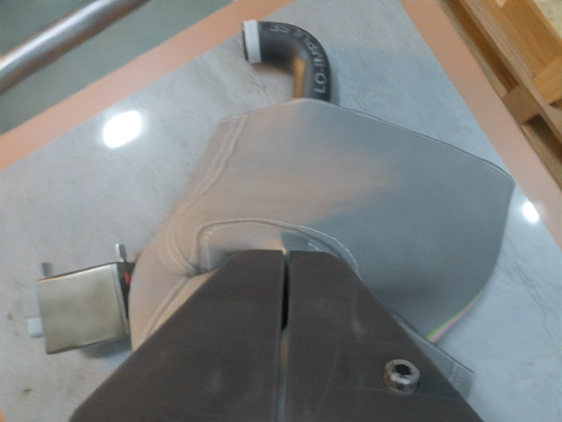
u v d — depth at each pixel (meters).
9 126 1.205
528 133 1.105
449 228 0.215
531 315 0.274
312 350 0.090
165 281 0.248
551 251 0.276
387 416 0.076
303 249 0.132
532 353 0.271
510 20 0.978
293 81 0.283
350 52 0.295
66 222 0.296
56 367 0.288
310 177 0.235
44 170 0.300
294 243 0.130
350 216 0.163
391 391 0.081
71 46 0.332
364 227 0.160
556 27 0.841
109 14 0.327
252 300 0.104
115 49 1.208
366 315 0.100
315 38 0.279
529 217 0.279
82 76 1.206
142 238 0.292
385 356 0.089
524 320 0.273
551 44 0.911
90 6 0.324
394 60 0.293
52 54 0.330
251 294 0.106
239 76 0.298
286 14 0.300
